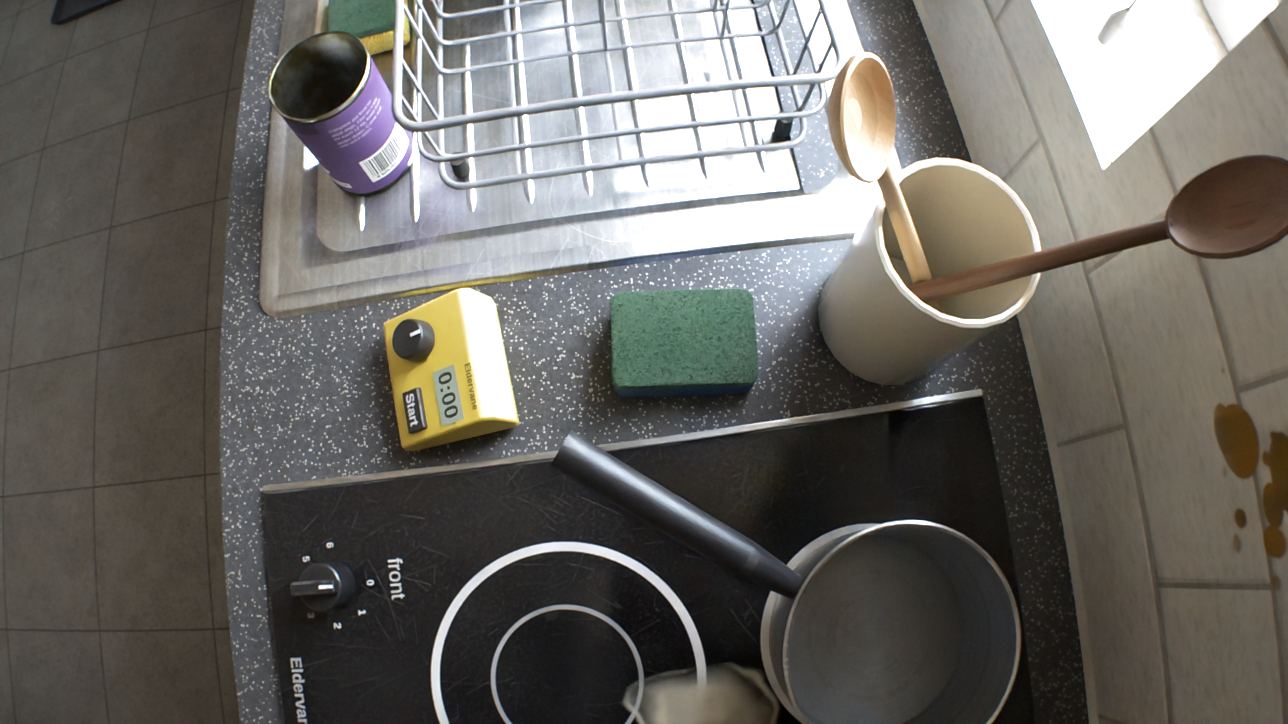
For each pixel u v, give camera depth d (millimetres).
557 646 442
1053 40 395
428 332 451
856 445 470
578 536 459
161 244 1515
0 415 1420
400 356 449
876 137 318
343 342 498
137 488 1378
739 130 538
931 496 461
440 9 542
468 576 453
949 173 380
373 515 463
